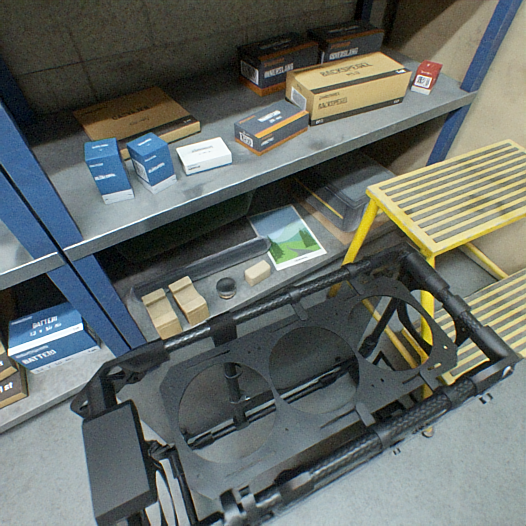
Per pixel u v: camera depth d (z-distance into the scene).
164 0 0.754
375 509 0.754
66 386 0.802
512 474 0.794
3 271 0.506
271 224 1.120
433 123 1.083
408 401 0.895
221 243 1.073
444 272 1.152
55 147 0.700
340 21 1.017
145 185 0.614
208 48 0.872
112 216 0.577
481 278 1.136
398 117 0.768
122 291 0.965
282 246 1.062
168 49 0.825
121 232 0.567
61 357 0.813
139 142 0.569
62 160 0.673
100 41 0.744
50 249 0.522
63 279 0.573
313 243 1.069
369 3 0.989
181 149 0.651
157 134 0.683
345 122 0.755
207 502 0.763
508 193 0.702
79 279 0.595
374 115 0.773
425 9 0.960
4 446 0.833
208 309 0.929
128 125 0.704
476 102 0.946
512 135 0.903
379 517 0.746
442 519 0.743
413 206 0.680
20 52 0.688
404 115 0.773
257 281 0.967
